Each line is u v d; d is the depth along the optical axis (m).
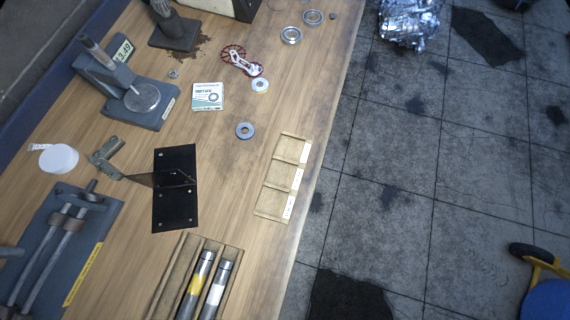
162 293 0.440
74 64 0.462
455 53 1.830
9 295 0.425
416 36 1.657
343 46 0.666
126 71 0.473
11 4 0.463
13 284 0.432
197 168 0.537
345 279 1.284
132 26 0.675
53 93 0.577
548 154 1.556
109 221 0.477
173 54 0.644
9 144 0.521
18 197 0.507
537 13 2.000
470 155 1.542
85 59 0.467
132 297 0.449
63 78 0.589
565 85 1.750
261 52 0.653
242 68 0.631
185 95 0.601
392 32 1.707
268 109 0.592
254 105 0.595
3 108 0.510
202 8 0.676
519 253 1.295
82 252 0.453
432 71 1.767
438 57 1.813
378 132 1.585
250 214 0.505
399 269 1.303
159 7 0.570
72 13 0.588
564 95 1.718
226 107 0.592
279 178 0.525
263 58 0.646
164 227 0.488
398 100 1.674
